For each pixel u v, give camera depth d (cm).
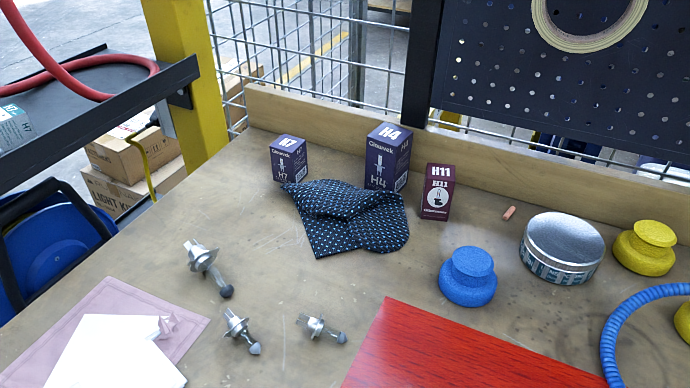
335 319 51.0
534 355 47.7
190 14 77.5
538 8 45.0
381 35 366.7
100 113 63.0
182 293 53.6
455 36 57.4
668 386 45.2
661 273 55.7
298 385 45.0
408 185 70.1
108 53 83.8
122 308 51.8
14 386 44.5
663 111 52.0
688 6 45.5
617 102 53.6
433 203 62.0
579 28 50.9
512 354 47.7
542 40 53.2
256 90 77.4
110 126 65.1
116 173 148.1
